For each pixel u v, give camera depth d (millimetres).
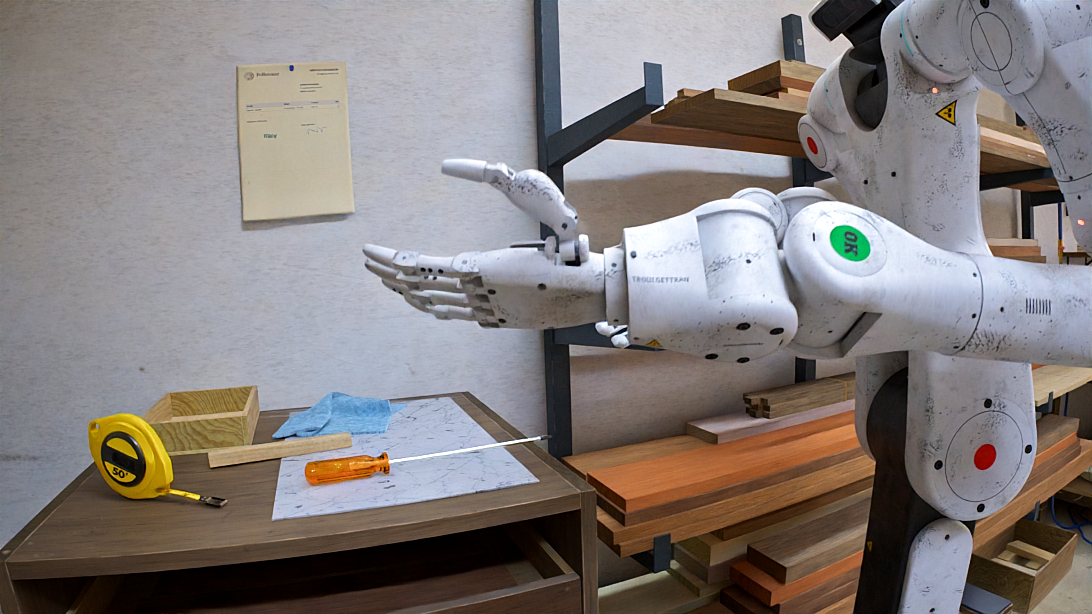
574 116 1231
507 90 1168
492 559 761
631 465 1018
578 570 647
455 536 836
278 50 980
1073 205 392
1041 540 1864
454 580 705
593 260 385
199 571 684
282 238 1007
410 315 1113
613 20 1258
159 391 925
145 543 467
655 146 1317
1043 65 351
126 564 440
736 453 1047
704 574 1184
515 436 847
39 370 829
